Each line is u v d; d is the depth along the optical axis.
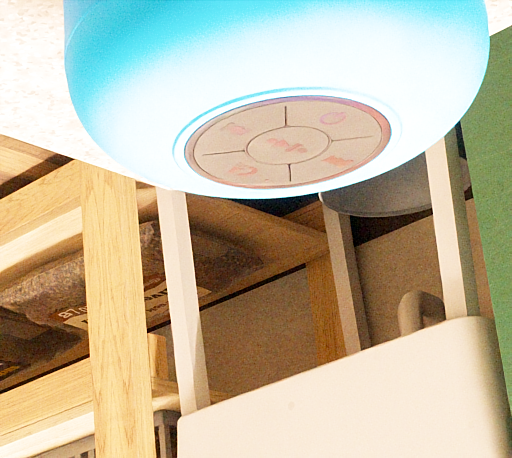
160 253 2.384
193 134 0.279
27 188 2.431
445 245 1.810
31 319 2.601
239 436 1.948
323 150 0.292
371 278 2.621
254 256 2.561
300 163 0.296
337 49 0.261
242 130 0.280
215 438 1.978
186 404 2.056
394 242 2.604
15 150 2.386
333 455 1.827
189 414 2.027
